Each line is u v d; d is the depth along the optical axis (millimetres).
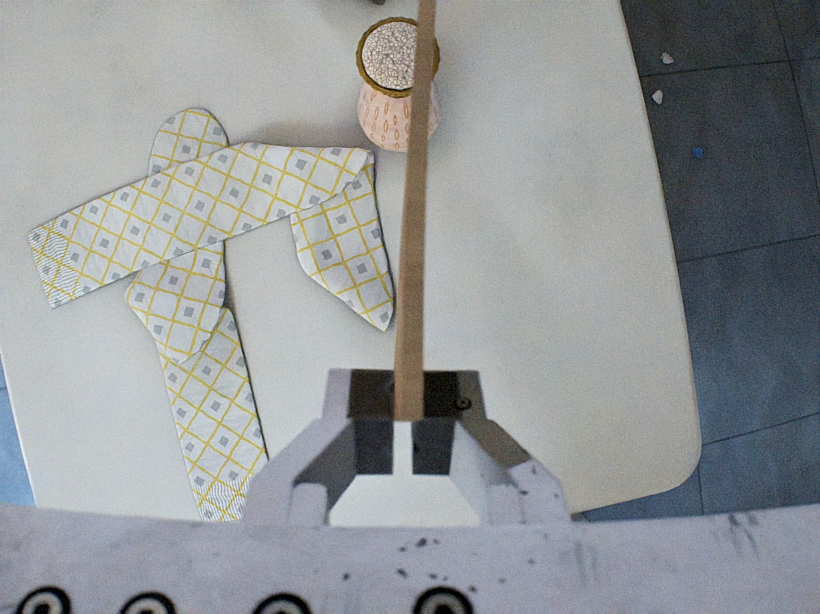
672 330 471
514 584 75
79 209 461
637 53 1200
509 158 466
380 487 472
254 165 454
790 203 1211
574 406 471
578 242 468
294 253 466
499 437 110
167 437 469
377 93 360
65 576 72
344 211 462
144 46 460
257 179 457
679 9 1198
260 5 461
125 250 462
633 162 467
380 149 465
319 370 469
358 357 469
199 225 460
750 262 1214
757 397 1221
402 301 100
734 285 1214
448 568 77
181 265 462
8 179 462
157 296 453
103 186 463
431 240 467
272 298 467
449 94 464
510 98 465
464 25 463
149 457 469
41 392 467
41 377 467
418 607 72
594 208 467
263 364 468
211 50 461
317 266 457
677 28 1199
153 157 461
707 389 1220
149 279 458
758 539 80
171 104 462
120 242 462
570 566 78
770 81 1204
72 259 462
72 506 470
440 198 466
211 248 463
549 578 76
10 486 1211
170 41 461
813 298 1217
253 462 468
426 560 78
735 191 1209
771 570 76
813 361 1221
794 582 74
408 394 96
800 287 1216
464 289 468
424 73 109
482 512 100
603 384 471
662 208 469
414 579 76
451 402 118
